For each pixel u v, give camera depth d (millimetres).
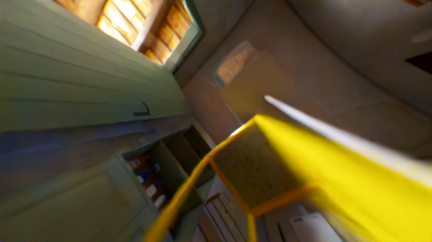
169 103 1522
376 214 67
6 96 614
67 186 564
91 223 549
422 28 1349
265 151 578
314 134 558
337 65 1925
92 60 967
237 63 619
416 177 226
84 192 580
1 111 586
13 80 652
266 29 2114
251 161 607
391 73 1678
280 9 2035
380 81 1805
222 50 2379
